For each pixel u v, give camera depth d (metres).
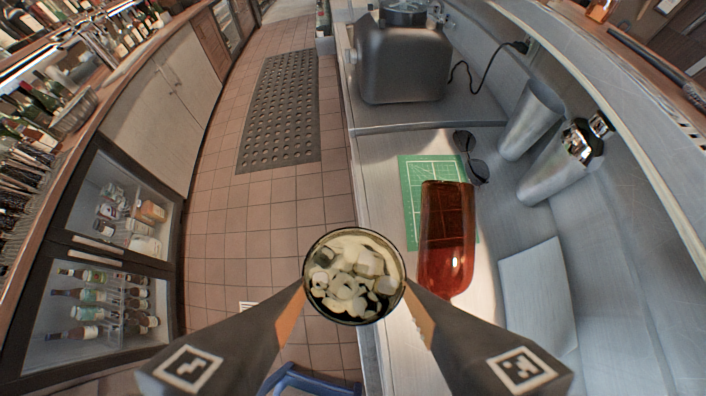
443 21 0.575
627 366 0.106
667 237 0.101
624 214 0.169
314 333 0.890
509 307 0.262
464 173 0.389
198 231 1.143
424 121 0.452
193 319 0.882
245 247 1.098
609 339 0.146
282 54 1.960
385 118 0.459
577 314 0.226
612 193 0.193
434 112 0.464
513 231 0.332
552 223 0.328
